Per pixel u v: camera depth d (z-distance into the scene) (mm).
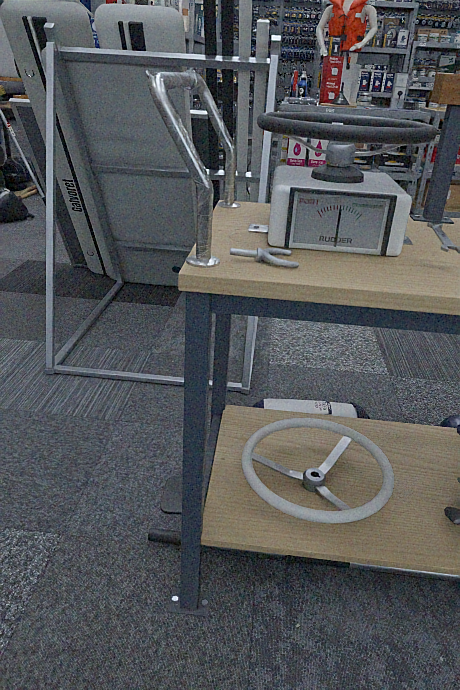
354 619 1177
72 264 3112
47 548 1303
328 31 5776
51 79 1794
